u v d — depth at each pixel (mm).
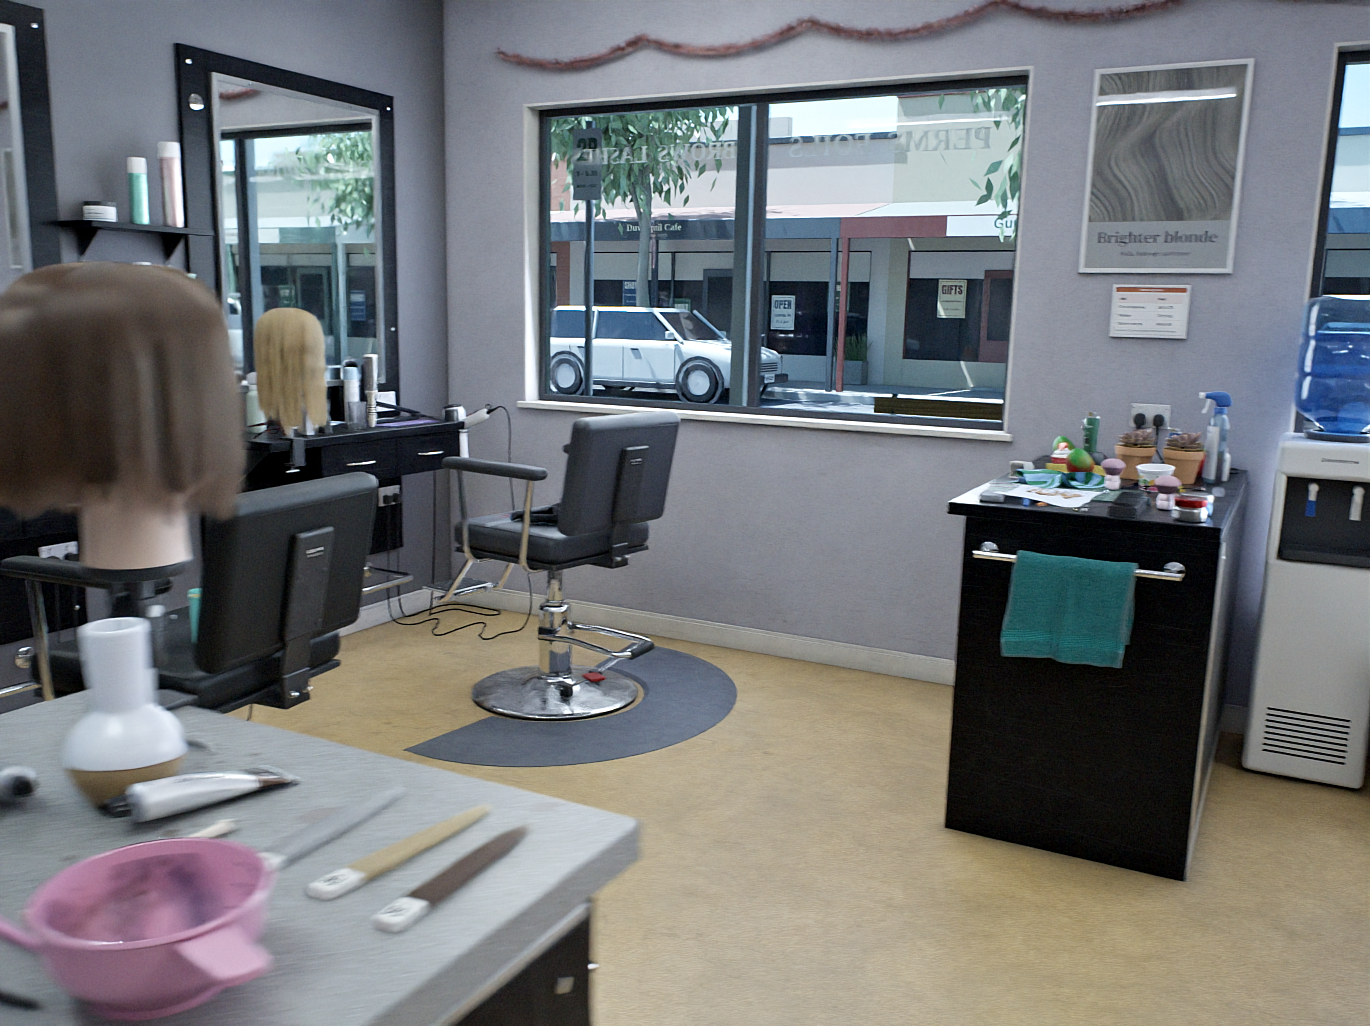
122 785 903
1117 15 3588
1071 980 2332
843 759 3465
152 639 1125
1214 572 2620
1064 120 3738
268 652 2463
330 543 2522
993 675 2895
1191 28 3531
